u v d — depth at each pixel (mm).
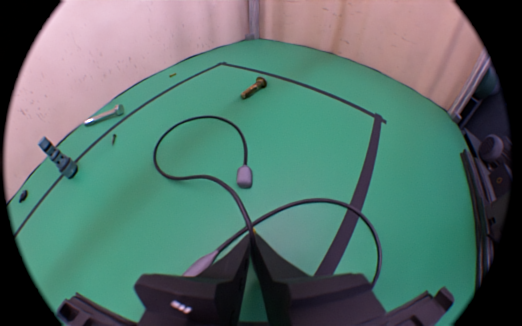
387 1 238
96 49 210
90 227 121
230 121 217
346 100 265
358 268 107
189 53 448
